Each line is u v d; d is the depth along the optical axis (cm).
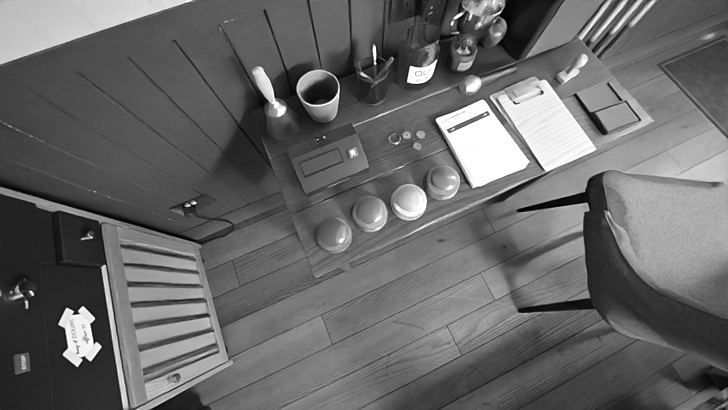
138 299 86.4
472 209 145.2
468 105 76.7
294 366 123.7
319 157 65.2
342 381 121.7
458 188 69.2
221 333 128.3
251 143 92.8
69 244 70.7
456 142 71.5
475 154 70.4
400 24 74.4
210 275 136.4
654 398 118.0
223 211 127.7
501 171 68.9
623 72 171.2
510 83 78.8
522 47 76.9
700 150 154.1
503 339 126.1
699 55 174.4
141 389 73.3
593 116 74.1
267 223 144.2
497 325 127.9
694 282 80.6
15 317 53.5
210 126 78.3
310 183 65.9
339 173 66.8
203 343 108.3
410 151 72.5
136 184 87.0
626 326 83.6
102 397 64.4
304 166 64.9
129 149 73.4
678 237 84.7
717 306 78.5
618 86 78.1
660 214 87.1
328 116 72.1
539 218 143.2
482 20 63.3
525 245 139.1
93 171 74.8
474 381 121.1
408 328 128.0
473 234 141.1
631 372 121.2
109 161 74.1
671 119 160.5
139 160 78.4
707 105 162.8
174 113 69.5
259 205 136.6
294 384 121.6
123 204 92.6
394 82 79.4
